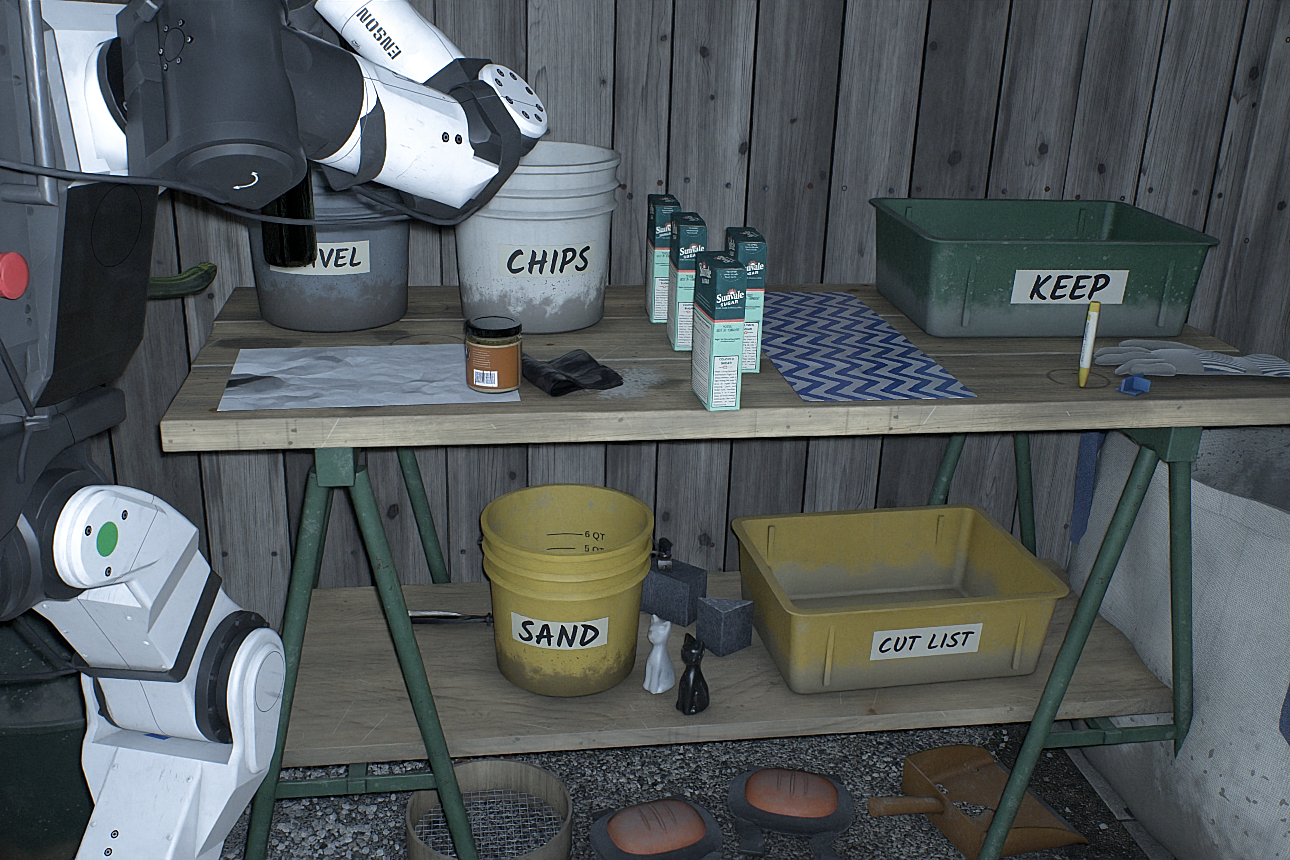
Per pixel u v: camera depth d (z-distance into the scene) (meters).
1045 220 2.071
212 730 1.298
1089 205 2.073
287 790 1.642
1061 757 2.219
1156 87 2.139
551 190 1.678
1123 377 1.665
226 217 1.984
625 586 1.754
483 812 2.014
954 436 2.188
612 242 2.092
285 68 0.895
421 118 1.005
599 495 1.913
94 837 1.286
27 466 0.971
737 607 1.904
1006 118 2.118
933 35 2.050
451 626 1.979
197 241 1.991
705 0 1.976
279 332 1.733
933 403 1.540
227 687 1.293
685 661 1.747
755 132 2.064
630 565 1.749
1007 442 2.342
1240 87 2.162
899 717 1.791
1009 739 2.266
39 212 0.890
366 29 1.102
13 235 0.881
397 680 1.827
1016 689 1.859
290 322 1.736
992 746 2.244
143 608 1.144
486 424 1.455
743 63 2.020
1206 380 1.664
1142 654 1.950
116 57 0.899
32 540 0.993
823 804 2.002
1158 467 1.915
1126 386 1.596
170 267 1.998
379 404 1.469
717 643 1.912
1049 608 1.844
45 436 0.989
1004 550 2.005
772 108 2.053
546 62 1.972
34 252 0.900
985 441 2.334
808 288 2.068
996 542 2.031
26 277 0.862
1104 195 2.194
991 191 2.161
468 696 1.794
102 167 0.905
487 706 1.771
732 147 2.066
